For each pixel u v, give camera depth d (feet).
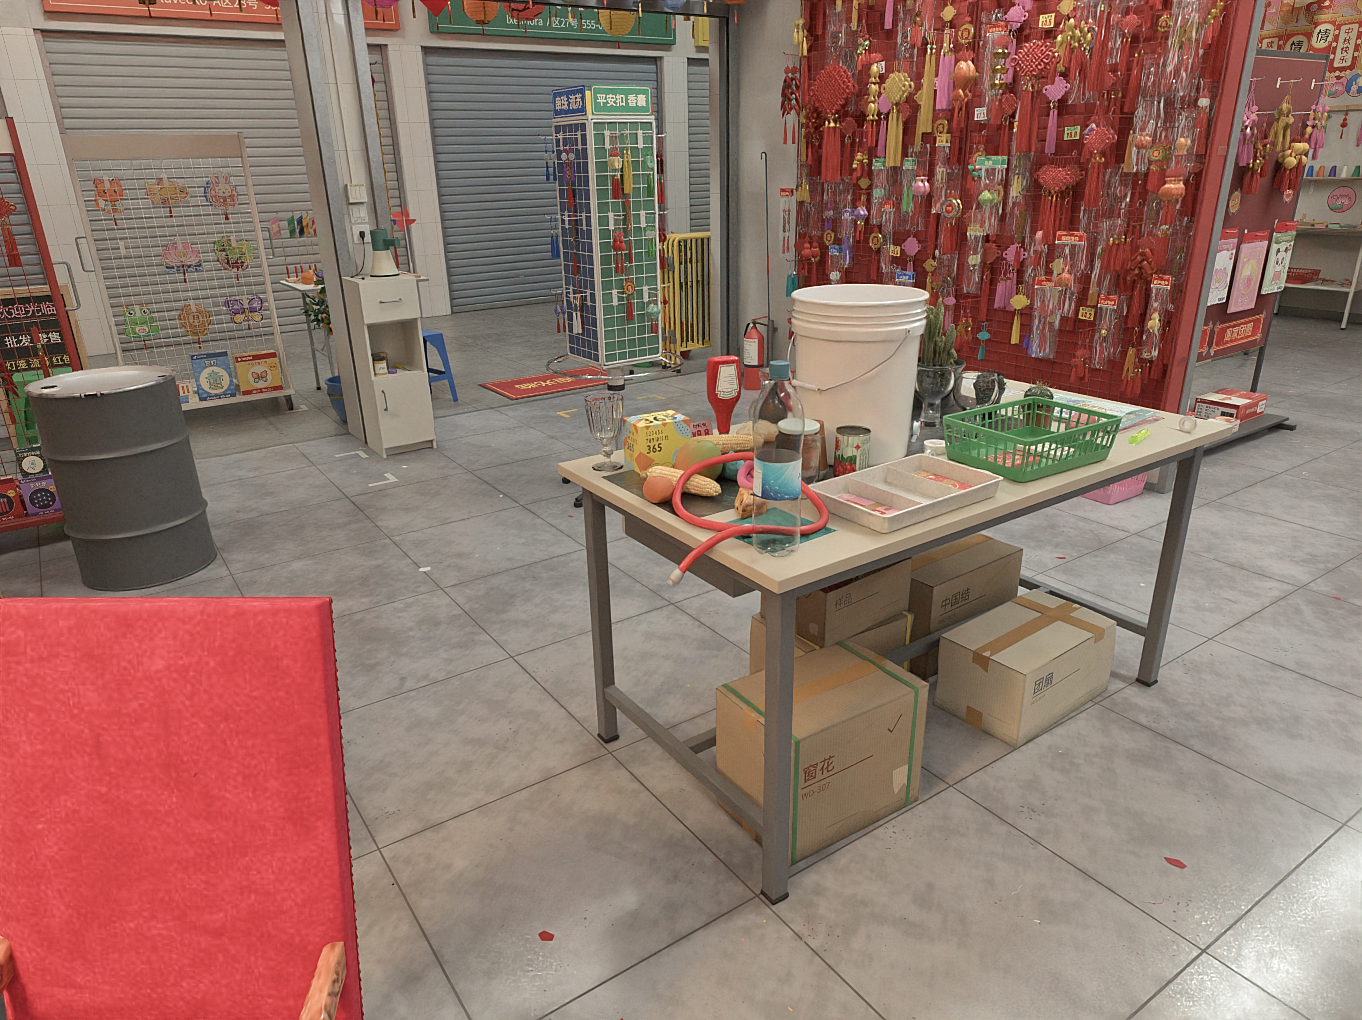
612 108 11.395
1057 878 6.204
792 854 6.328
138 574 10.816
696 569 6.564
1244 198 13.978
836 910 5.988
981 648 7.683
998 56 12.859
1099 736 7.691
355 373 15.869
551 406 18.551
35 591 10.886
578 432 16.719
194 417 18.419
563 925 5.926
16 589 10.952
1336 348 21.938
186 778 3.431
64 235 23.796
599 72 31.025
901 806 6.878
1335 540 11.359
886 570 7.839
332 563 11.446
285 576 11.114
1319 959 5.537
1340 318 25.228
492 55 28.844
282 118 26.092
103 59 23.406
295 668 3.369
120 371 11.306
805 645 7.679
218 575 11.189
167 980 3.569
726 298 19.905
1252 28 10.805
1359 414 16.581
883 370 6.391
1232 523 11.949
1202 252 11.671
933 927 5.837
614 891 6.191
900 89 14.392
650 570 11.020
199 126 25.006
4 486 11.813
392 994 5.464
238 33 24.636
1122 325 12.865
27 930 3.574
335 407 17.561
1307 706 8.027
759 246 19.064
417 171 28.322
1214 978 5.429
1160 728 7.776
